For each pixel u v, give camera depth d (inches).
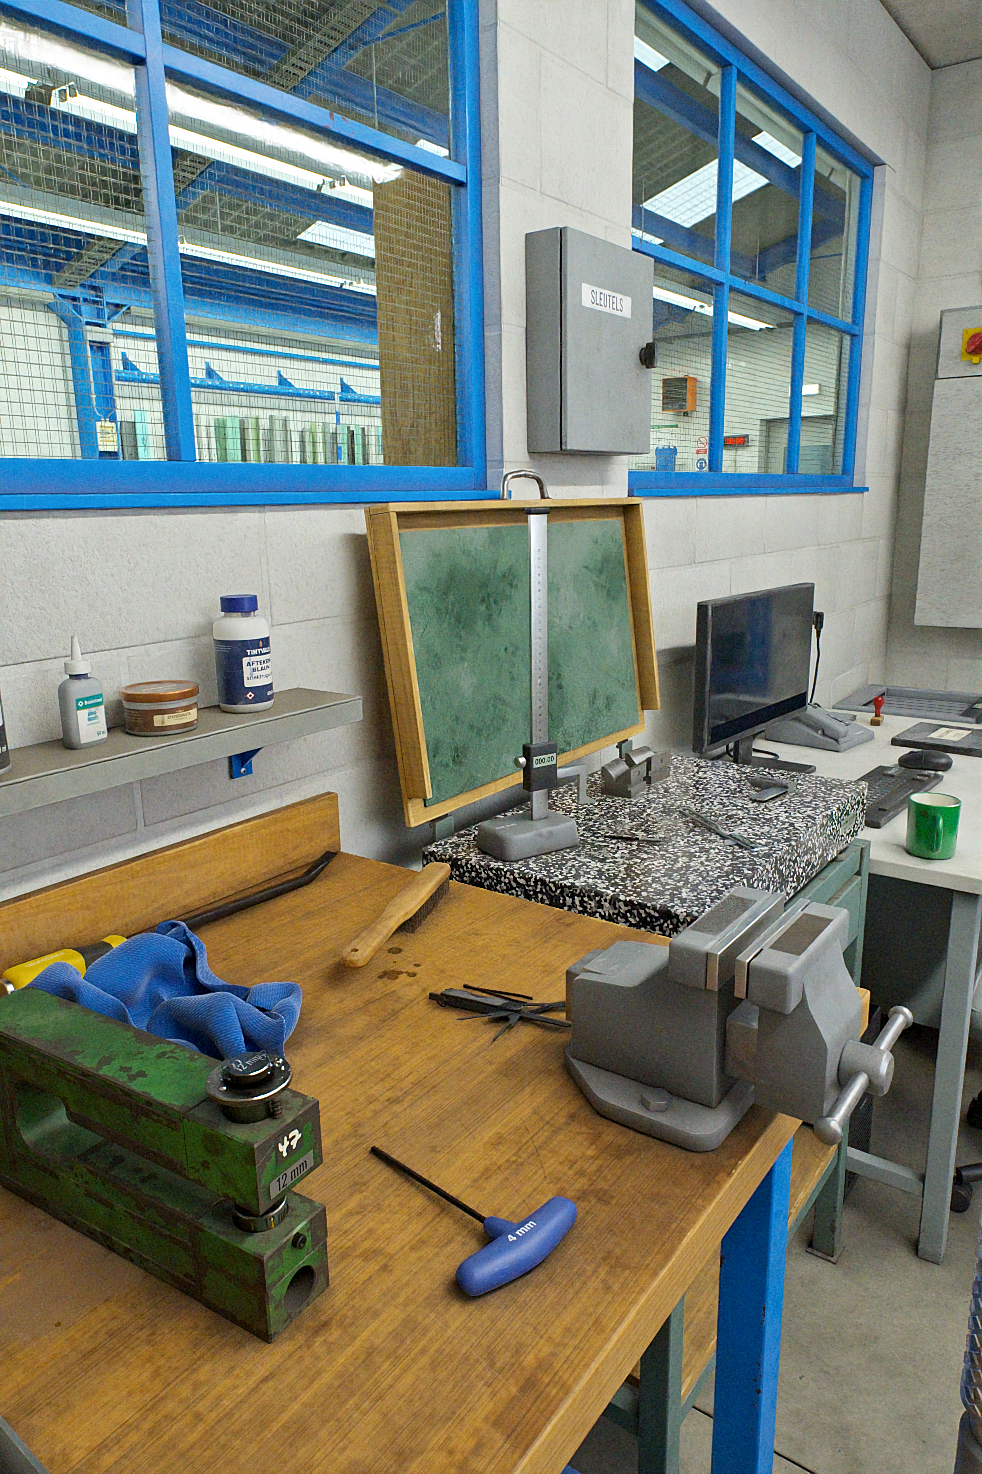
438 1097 30.41
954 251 122.74
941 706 119.12
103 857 41.64
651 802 59.16
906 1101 89.19
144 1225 23.25
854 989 28.28
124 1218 23.73
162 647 42.78
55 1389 20.61
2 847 38.03
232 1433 19.56
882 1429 58.08
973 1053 96.57
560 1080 31.18
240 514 45.18
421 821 52.06
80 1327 22.15
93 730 37.61
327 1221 25.27
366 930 38.70
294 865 49.41
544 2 58.26
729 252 85.17
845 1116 24.95
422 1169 27.16
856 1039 28.31
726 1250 38.33
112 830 41.80
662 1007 28.79
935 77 120.31
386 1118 29.43
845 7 95.73
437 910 44.23
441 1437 19.39
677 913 43.70
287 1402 20.21
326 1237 22.85
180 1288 23.05
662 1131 28.02
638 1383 50.50
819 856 56.00
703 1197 25.87
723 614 76.42
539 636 49.96
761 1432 39.36
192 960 37.15
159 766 38.07
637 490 73.53
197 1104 21.91
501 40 55.54
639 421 67.47
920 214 124.17
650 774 62.94
